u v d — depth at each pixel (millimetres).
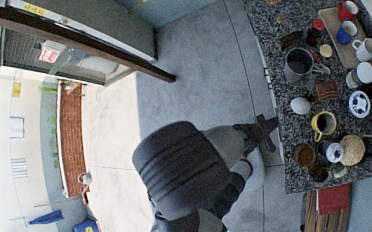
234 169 927
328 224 634
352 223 518
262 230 1233
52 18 801
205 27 1653
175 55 1837
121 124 2266
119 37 1394
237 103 1458
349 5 317
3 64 944
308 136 488
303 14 484
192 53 1722
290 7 511
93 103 2756
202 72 1651
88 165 2819
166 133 138
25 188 1866
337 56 422
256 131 342
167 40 1914
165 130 140
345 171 363
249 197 1341
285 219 1139
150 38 1881
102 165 2527
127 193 2174
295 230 1068
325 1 418
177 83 1800
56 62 1352
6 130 1747
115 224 2371
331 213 640
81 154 2861
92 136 2727
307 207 737
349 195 592
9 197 1492
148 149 134
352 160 328
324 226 646
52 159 2585
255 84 1377
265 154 1305
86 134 2869
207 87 1616
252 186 1106
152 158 132
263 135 338
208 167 133
